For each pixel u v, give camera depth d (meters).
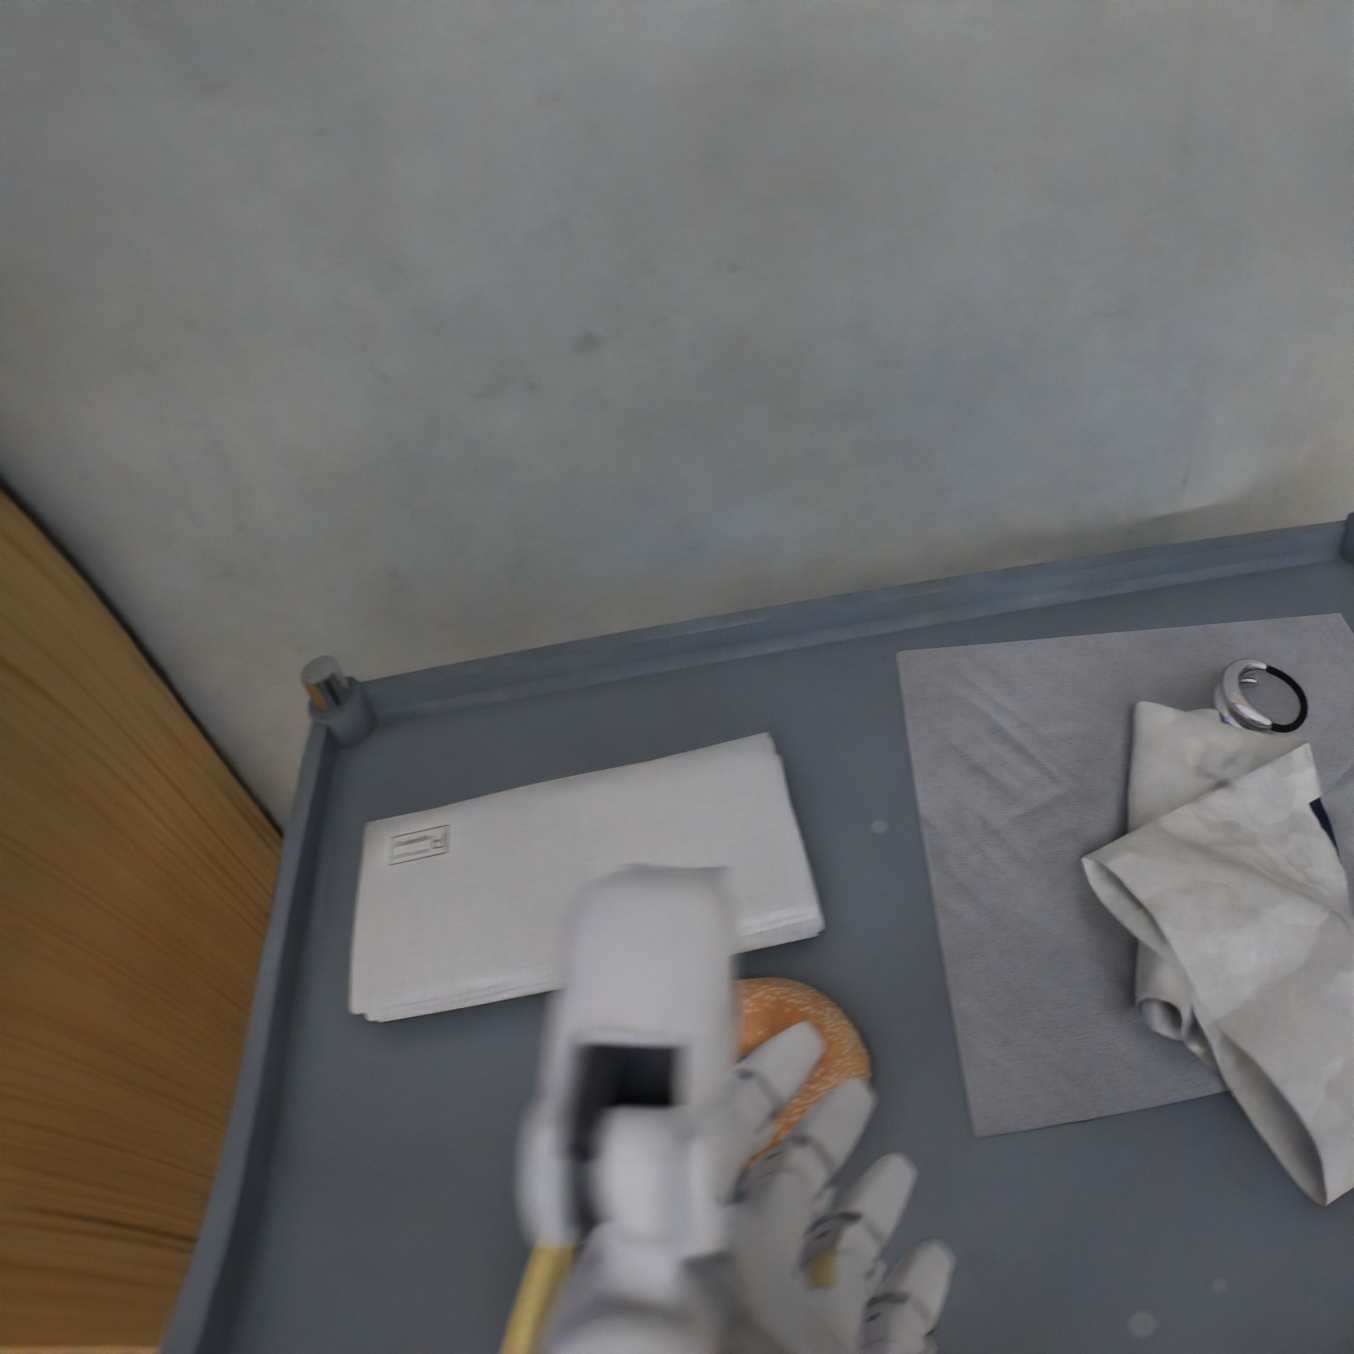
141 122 0.305
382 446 0.457
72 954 0.366
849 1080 0.218
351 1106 0.325
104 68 0.291
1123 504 0.682
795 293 0.494
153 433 0.390
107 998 0.381
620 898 0.096
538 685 0.515
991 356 0.564
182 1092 0.417
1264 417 0.667
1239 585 0.634
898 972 0.412
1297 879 0.443
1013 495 0.644
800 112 0.424
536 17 0.341
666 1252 0.072
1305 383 0.657
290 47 0.308
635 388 0.498
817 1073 0.347
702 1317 0.075
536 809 0.424
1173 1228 0.335
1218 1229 0.336
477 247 0.408
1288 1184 0.350
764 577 0.622
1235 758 0.498
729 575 0.611
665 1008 0.085
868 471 0.592
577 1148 0.070
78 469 0.384
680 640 0.532
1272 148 0.518
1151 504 0.691
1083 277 0.545
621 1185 0.070
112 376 0.363
